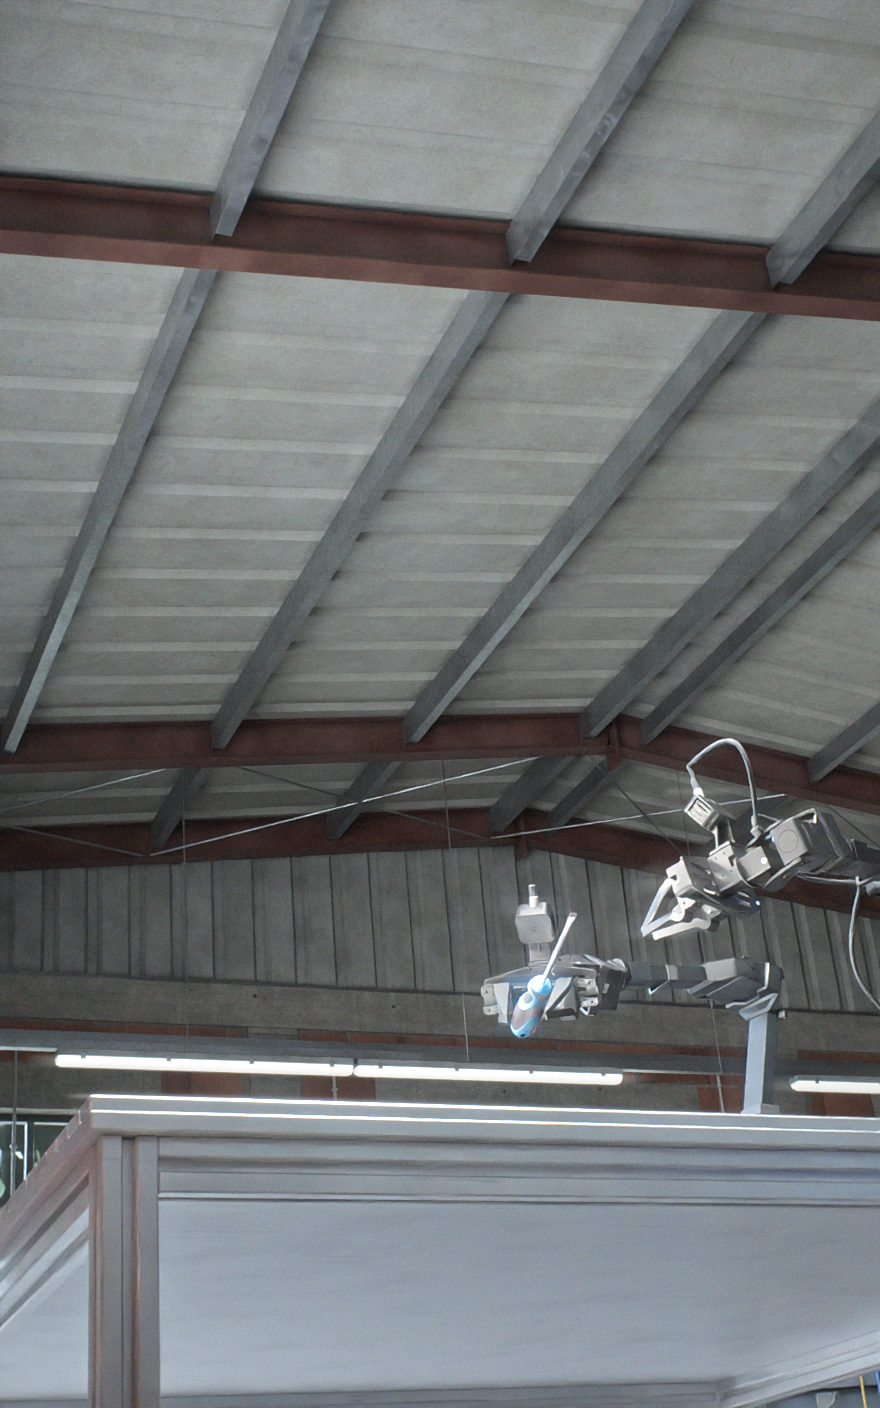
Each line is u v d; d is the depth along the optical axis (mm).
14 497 7758
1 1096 10233
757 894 12606
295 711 10170
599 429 8180
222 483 8030
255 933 11349
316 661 9674
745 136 6613
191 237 6294
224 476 7928
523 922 2490
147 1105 1376
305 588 8705
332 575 8522
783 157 6758
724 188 6873
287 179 6347
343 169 6357
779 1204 1564
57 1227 1468
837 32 6273
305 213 6504
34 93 5813
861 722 10935
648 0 5889
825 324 7801
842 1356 2582
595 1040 11666
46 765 9627
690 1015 11989
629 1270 1990
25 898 10897
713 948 12425
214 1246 1730
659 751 11088
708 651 10444
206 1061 9474
